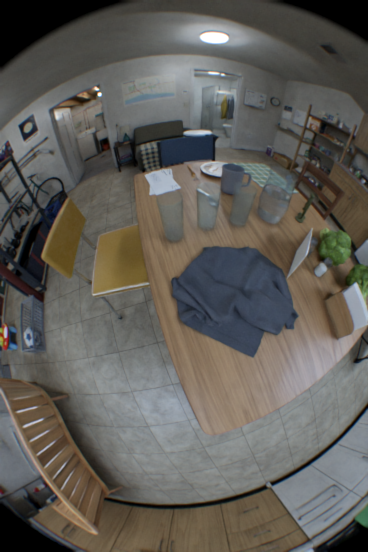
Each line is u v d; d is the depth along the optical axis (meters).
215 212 0.551
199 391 0.330
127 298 1.189
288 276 0.444
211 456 0.676
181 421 0.832
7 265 0.653
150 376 0.968
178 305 0.412
